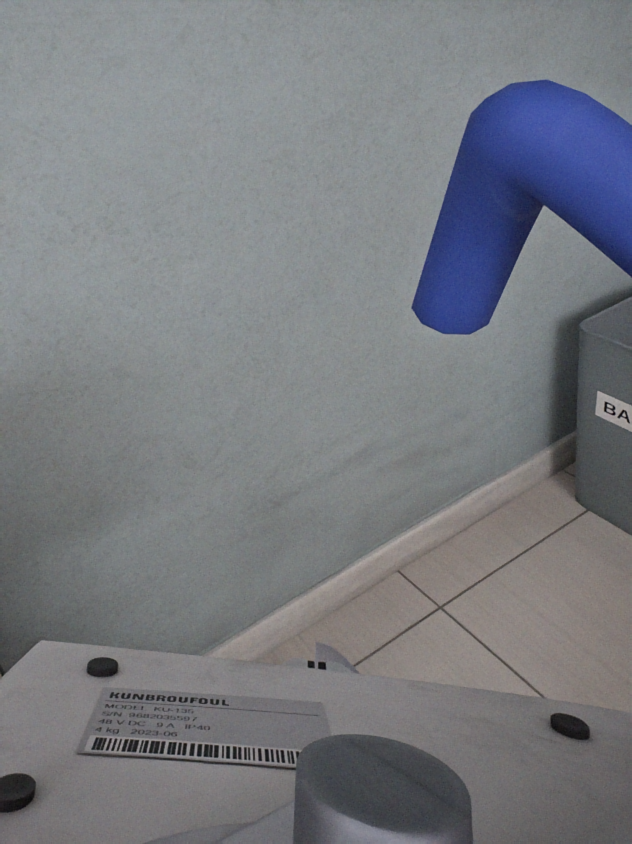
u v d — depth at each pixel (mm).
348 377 1108
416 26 901
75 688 141
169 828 101
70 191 758
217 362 959
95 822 102
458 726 136
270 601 1237
